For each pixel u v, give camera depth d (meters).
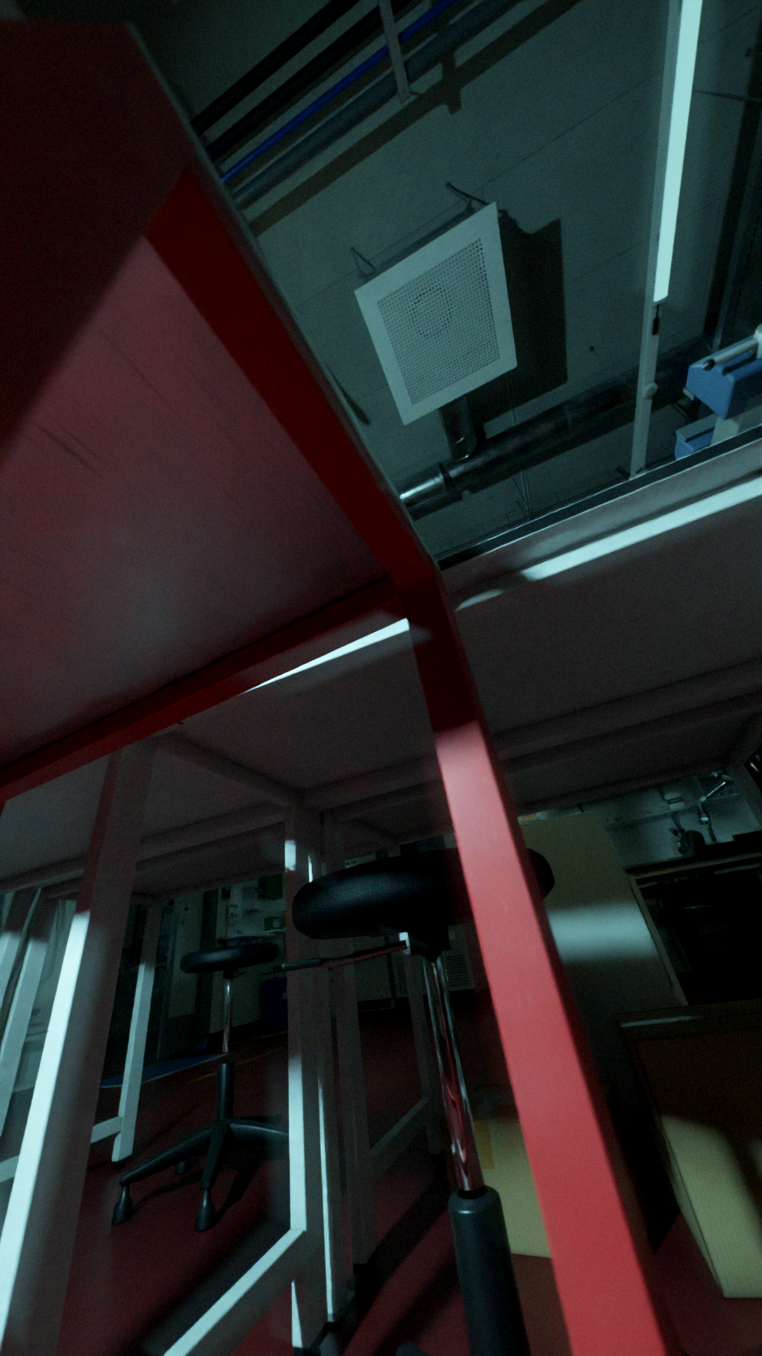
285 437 0.320
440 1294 0.731
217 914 5.001
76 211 0.093
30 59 0.099
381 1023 4.062
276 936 5.804
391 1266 0.816
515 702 0.859
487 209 1.830
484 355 2.281
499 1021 0.240
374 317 2.086
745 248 2.139
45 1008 3.215
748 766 1.880
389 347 2.196
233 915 5.153
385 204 2.264
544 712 0.915
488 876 0.275
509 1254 0.400
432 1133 1.207
